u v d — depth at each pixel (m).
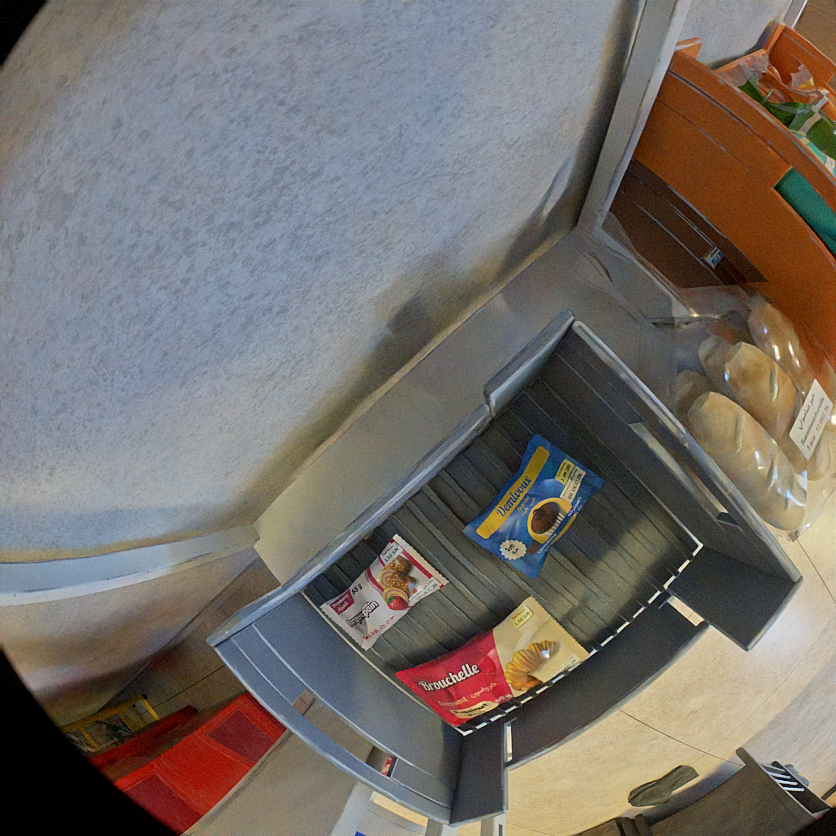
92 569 0.100
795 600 0.507
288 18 0.062
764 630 0.148
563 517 0.288
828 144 0.208
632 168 0.328
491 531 0.298
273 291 0.160
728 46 0.279
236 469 0.252
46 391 0.061
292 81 0.084
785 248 0.232
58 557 0.078
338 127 0.116
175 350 0.126
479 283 0.370
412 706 0.260
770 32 0.314
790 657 0.453
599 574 0.309
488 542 0.299
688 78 0.191
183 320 0.121
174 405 0.146
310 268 0.170
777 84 0.291
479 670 0.248
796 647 0.460
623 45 0.181
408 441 0.361
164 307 0.107
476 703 0.236
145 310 0.098
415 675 0.257
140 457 0.139
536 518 0.285
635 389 0.198
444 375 0.376
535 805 0.375
